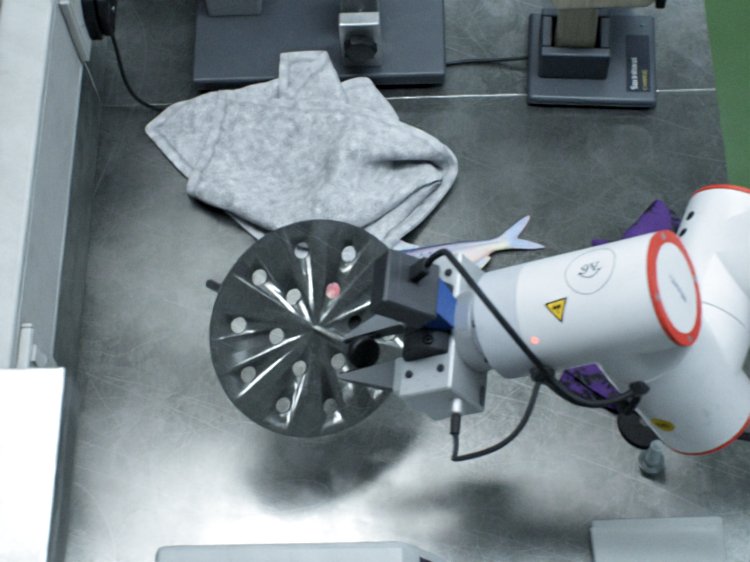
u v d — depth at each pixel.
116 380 1.319
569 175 1.400
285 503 1.260
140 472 1.278
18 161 1.132
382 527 1.247
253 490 1.266
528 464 1.268
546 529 1.241
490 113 1.436
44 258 1.158
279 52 1.447
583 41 1.396
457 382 0.999
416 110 1.441
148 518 1.258
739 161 2.417
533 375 0.981
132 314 1.349
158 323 1.344
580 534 1.237
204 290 1.358
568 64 1.410
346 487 1.264
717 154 1.404
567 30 1.381
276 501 1.261
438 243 1.371
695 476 1.257
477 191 1.396
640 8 1.487
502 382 1.304
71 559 1.244
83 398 1.312
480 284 0.998
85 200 1.373
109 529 1.255
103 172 1.421
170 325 1.343
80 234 1.350
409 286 0.971
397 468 1.271
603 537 1.229
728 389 1.004
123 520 1.259
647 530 1.229
